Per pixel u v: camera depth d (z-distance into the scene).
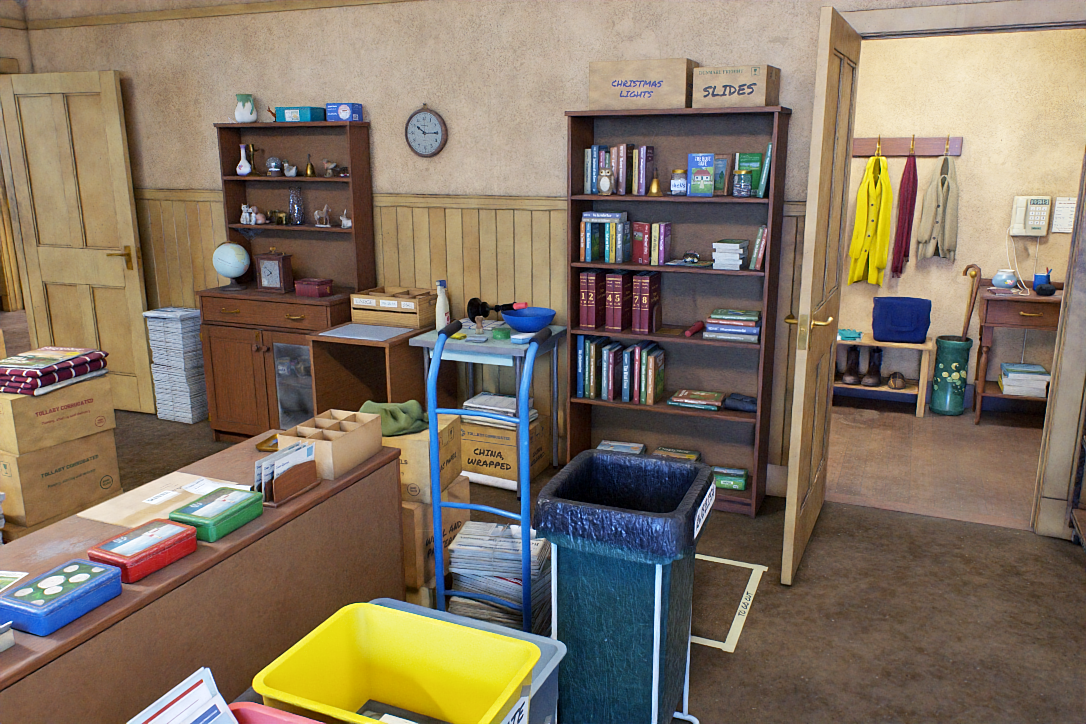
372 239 4.639
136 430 5.087
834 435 4.941
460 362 4.626
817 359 3.289
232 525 1.910
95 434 3.238
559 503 2.045
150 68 5.022
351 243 4.708
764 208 3.806
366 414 2.421
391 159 4.528
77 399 3.145
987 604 3.118
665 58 3.860
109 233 5.177
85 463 3.214
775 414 4.012
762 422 3.793
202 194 5.058
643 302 3.848
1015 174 5.075
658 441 4.254
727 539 3.637
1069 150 4.944
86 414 3.181
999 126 5.052
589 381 4.053
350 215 4.670
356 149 4.437
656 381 3.959
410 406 2.689
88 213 5.197
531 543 2.595
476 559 2.563
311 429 2.299
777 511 3.914
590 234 3.914
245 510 1.947
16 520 3.051
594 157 3.916
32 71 5.386
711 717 2.505
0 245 8.667
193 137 5.012
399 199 4.542
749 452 4.083
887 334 5.276
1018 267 5.176
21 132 5.221
